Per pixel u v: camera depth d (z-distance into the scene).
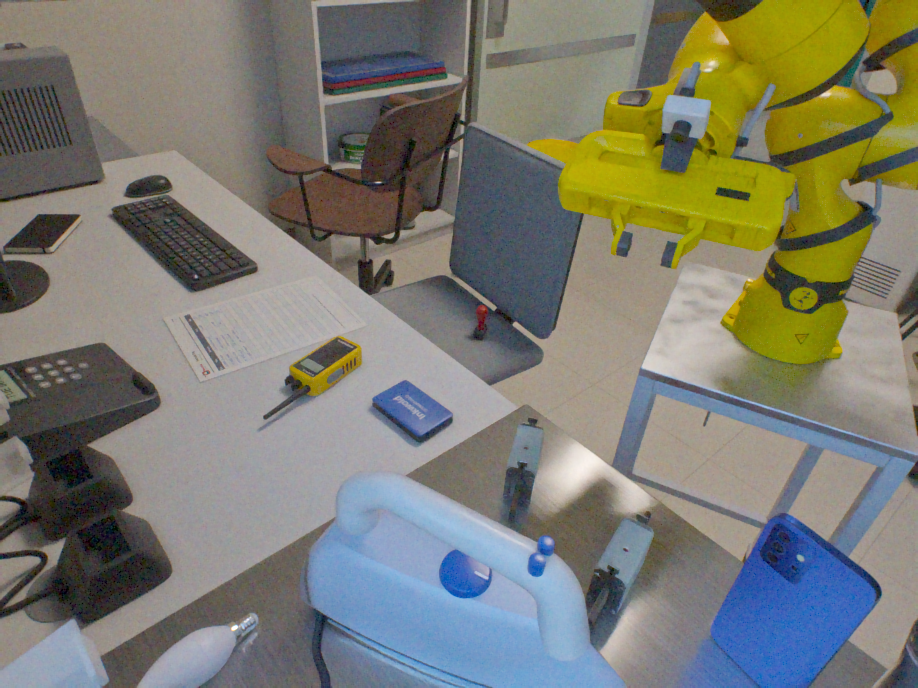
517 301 1.564
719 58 0.599
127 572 0.651
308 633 0.514
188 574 0.694
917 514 1.757
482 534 0.433
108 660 0.489
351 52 2.553
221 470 0.818
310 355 0.971
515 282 1.547
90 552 0.691
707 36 0.614
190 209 1.455
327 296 1.174
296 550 0.577
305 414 0.912
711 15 0.555
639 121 0.610
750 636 0.488
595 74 3.260
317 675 0.487
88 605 0.636
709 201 0.547
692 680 0.498
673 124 0.535
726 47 0.600
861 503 0.895
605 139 0.597
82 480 0.772
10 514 0.747
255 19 2.264
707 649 0.520
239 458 0.837
